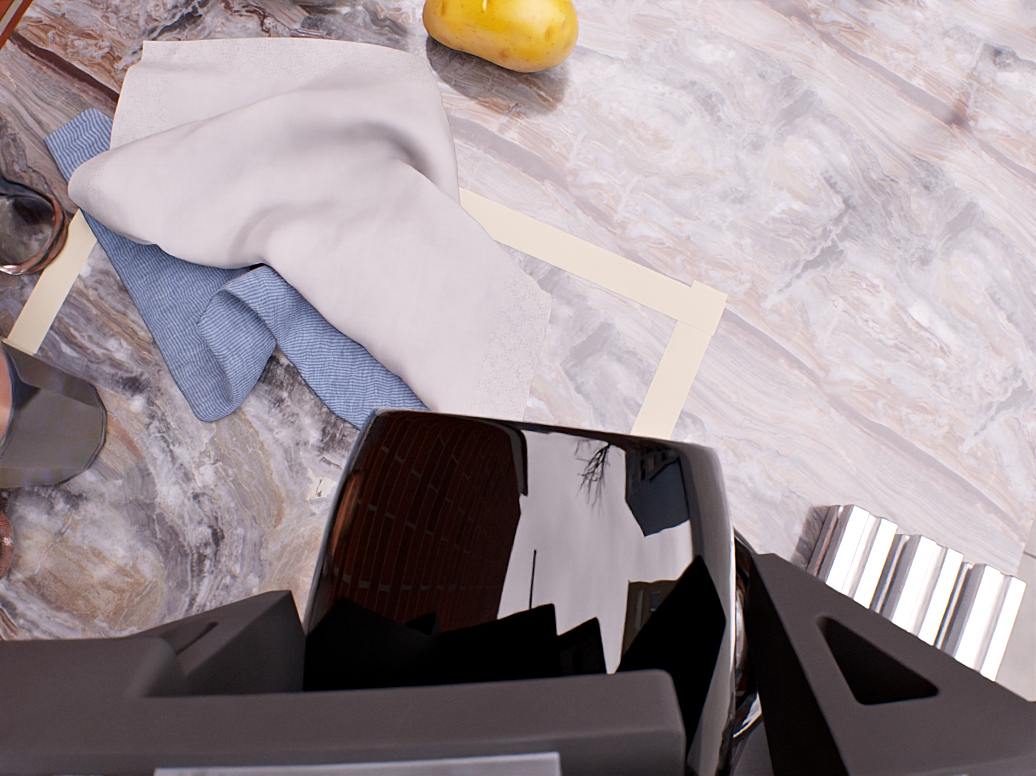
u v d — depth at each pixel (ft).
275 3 1.616
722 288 1.528
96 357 1.480
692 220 1.551
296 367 1.479
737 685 0.603
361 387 1.470
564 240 1.536
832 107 1.601
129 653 0.272
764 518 1.454
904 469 1.475
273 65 1.586
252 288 1.359
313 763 0.234
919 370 1.509
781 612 0.376
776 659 0.382
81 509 1.430
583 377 1.492
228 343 1.353
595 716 0.234
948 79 1.622
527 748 0.231
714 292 1.526
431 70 1.595
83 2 1.611
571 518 0.385
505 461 0.395
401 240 1.453
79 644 0.278
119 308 1.497
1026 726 0.296
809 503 1.461
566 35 1.461
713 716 0.412
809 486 1.466
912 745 0.297
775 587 0.393
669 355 1.502
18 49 1.590
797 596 0.385
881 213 1.563
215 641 0.336
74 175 1.427
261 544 1.428
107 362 1.478
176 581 1.413
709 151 1.577
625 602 0.382
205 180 1.441
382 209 1.493
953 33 1.643
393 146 1.544
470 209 1.543
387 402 1.464
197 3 1.614
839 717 0.314
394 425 0.438
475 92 1.588
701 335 1.510
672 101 1.594
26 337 1.483
